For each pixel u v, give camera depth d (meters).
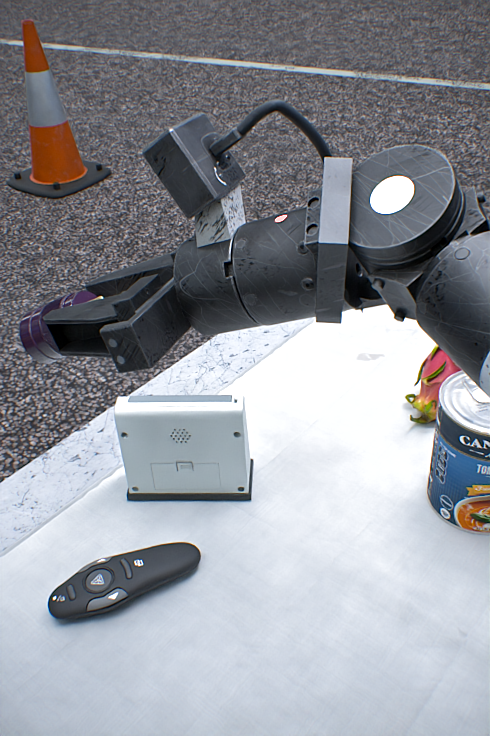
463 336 0.304
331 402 0.774
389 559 0.602
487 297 0.297
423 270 0.327
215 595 0.582
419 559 0.601
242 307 0.385
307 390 0.793
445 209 0.315
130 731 0.495
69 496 0.681
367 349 0.850
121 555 0.591
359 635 0.546
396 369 0.816
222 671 0.528
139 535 0.637
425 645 0.537
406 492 0.662
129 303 0.378
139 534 0.638
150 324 0.371
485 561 0.596
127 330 0.359
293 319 0.390
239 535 0.631
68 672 0.533
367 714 0.497
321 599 0.574
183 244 0.406
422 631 0.544
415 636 0.543
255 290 0.375
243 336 0.887
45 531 0.646
